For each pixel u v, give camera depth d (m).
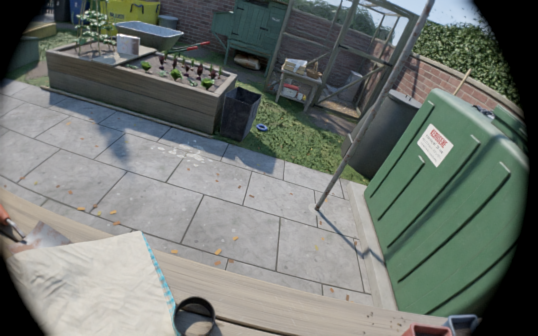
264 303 0.410
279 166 2.328
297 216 1.842
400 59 1.232
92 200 1.444
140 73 2.204
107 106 2.318
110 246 0.410
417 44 5.058
